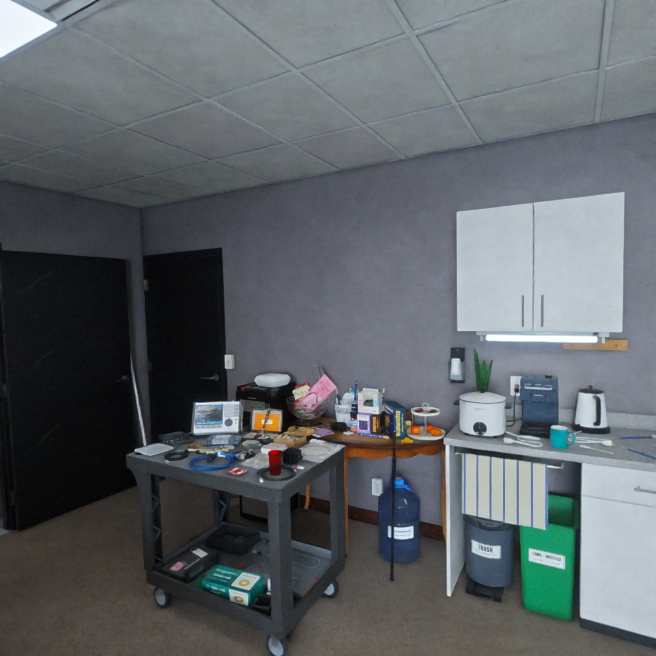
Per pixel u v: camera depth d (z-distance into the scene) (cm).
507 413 276.9
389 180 305.9
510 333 253.3
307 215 339.2
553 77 195.1
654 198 235.9
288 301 352.7
